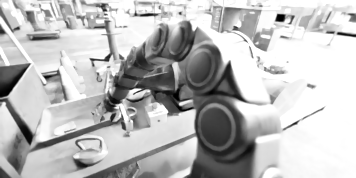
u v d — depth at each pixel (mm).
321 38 4914
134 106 929
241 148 105
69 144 687
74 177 564
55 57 3093
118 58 2505
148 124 801
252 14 3612
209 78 133
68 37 4538
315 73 2616
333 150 1294
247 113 108
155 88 789
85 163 598
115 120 518
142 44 271
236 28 4534
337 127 1526
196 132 139
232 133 109
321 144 1346
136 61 298
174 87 782
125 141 706
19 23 5451
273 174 112
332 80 2402
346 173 1125
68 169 589
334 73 2628
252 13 3606
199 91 142
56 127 770
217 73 127
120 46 3822
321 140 1383
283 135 1427
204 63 135
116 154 648
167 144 702
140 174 972
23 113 934
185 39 166
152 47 233
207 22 7579
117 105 446
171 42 183
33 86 1154
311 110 1581
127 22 6140
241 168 107
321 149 1301
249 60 154
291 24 6401
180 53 172
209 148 126
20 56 3113
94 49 3580
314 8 4337
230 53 134
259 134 113
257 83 137
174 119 836
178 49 173
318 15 5542
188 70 153
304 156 1241
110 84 2193
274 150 122
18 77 1244
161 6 9073
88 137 597
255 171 105
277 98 1242
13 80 1238
